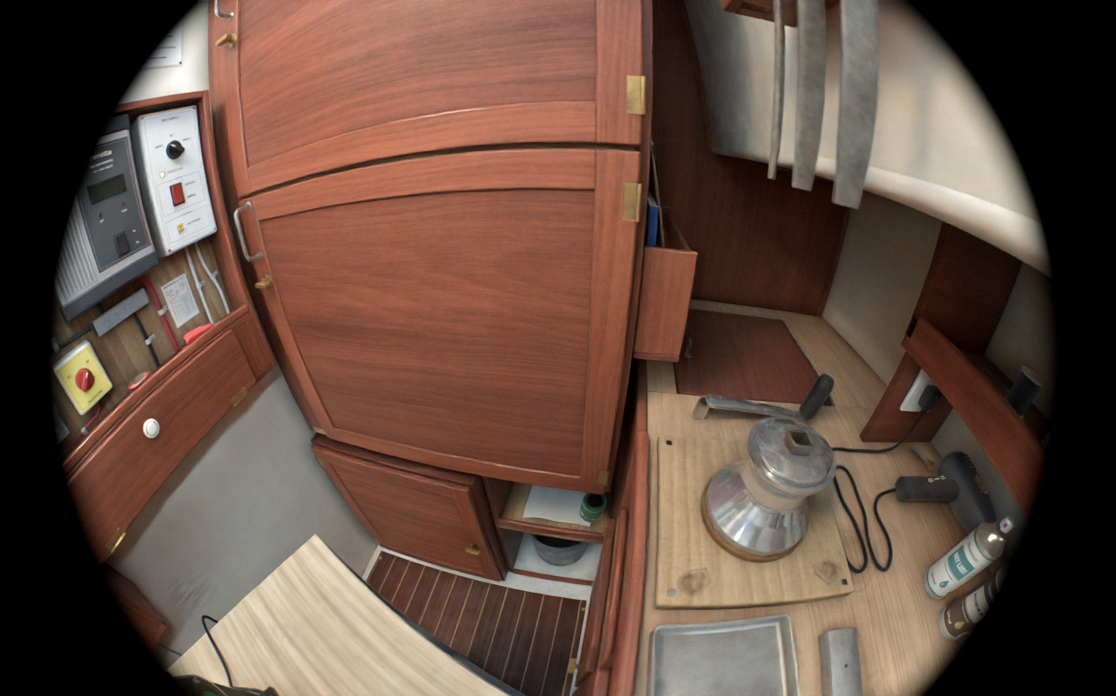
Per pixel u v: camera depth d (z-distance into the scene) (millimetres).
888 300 578
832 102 204
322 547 341
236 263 495
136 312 329
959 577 181
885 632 205
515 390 575
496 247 446
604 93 314
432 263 474
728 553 331
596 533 863
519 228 426
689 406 568
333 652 234
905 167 143
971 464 296
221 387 478
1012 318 246
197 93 287
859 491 383
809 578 283
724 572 312
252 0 234
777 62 173
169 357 411
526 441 639
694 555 335
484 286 480
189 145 327
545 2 261
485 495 834
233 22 250
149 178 272
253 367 569
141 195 290
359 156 392
